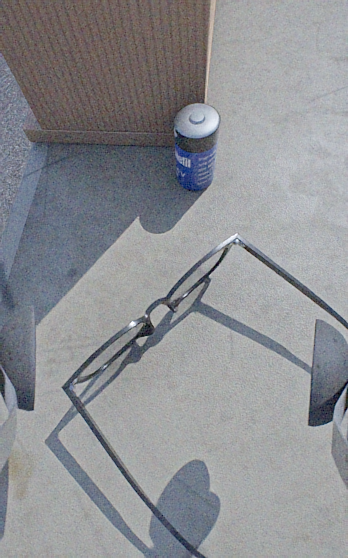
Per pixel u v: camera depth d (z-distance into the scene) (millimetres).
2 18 200
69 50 214
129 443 202
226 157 277
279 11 341
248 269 238
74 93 245
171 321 228
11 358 101
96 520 189
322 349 101
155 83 229
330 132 278
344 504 182
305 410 201
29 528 190
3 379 89
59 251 257
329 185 259
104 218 265
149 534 184
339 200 253
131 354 222
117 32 200
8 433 62
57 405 214
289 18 336
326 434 195
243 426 200
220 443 198
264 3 348
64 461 201
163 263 245
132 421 207
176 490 191
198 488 190
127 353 223
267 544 178
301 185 261
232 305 229
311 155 271
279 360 213
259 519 182
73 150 294
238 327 223
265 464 192
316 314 222
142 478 194
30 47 216
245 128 287
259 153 276
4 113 1379
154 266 245
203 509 186
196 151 224
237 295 231
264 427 199
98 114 261
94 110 258
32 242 262
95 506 191
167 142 281
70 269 250
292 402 203
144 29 197
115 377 217
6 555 186
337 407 76
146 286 240
